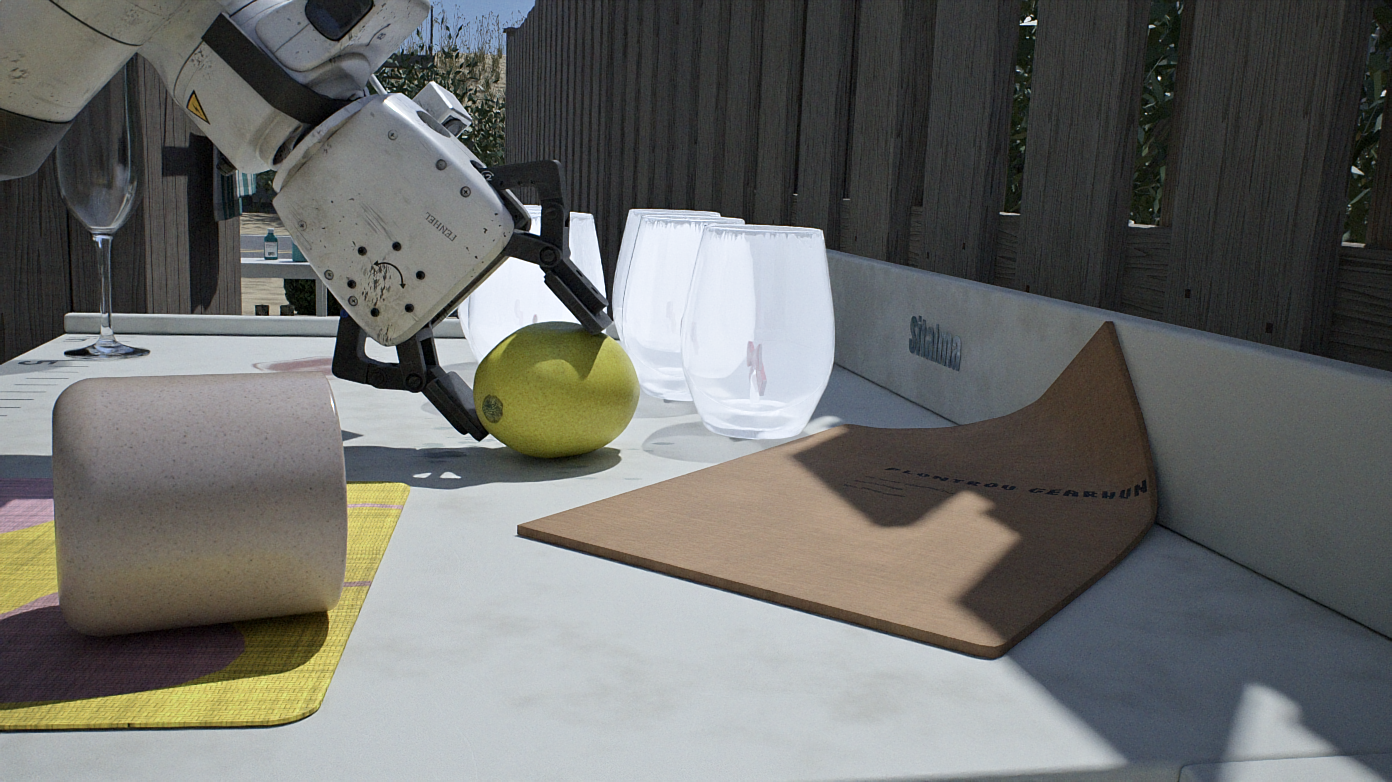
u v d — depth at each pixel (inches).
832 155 60.87
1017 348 28.24
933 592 18.15
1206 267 31.66
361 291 25.40
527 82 243.99
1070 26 38.38
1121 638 17.09
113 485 14.15
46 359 35.83
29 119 22.16
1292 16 28.62
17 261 100.42
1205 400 21.46
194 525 14.48
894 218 52.60
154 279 105.25
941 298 32.40
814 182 63.50
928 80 51.84
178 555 14.48
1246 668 16.21
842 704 14.58
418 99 29.15
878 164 53.75
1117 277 36.67
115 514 14.12
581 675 15.10
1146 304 35.53
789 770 12.91
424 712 13.93
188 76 24.36
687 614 17.32
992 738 13.85
